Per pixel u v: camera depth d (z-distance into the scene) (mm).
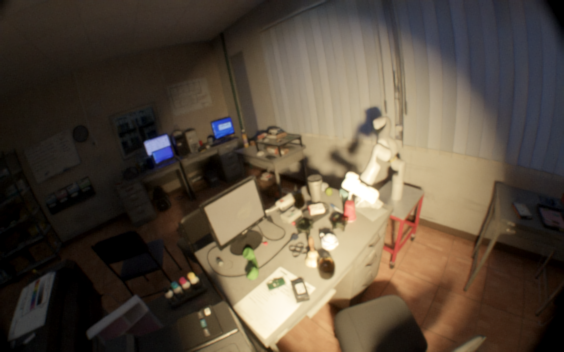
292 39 2102
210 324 477
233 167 3701
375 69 1577
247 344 426
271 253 1009
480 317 757
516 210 689
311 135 2524
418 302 1099
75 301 650
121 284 1695
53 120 2075
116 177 2959
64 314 539
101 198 2818
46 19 801
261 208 1124
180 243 1607
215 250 1091
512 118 832
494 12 633
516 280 798
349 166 2331
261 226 1236
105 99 2602
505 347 467
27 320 354
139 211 2730
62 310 556
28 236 1786
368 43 1505
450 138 1282
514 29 583
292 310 686
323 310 1286
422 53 1204
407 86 1422
